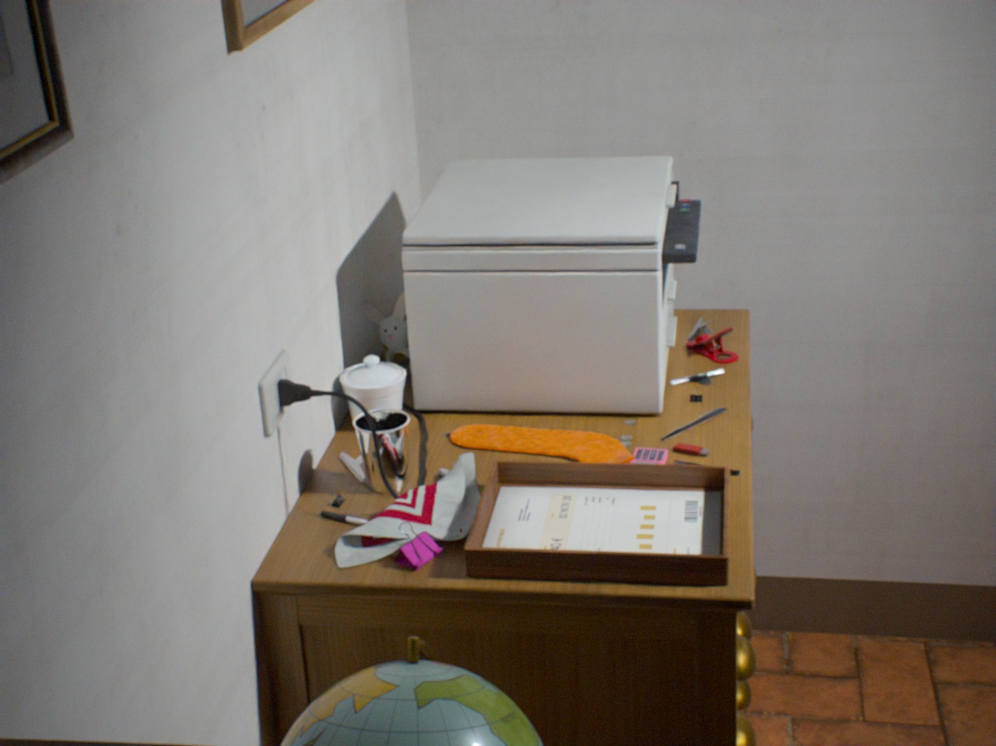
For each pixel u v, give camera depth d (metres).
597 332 2.198
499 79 2.748
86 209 1.401
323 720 1.493
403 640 1.908
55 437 1.342
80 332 1.390
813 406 2.907
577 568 1.823
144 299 1.536
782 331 2.856
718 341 2.443
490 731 1.478
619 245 2.144
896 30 2.606
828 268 2.792
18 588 1.280
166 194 1.593
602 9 2.669
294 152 2.047
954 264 2.753
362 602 1.887
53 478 1.340
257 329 1.894
